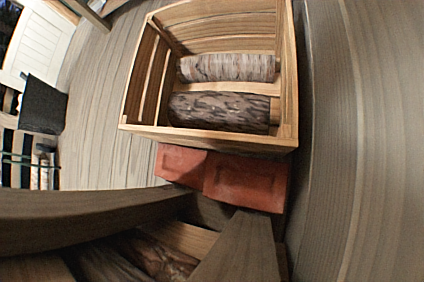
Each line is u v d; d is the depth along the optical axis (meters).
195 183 0.464
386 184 0.068
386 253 0.051
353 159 0.123
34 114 0.638
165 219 0.377
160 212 0.321
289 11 0.267
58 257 0.098
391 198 0.060
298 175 0.370
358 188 0.109
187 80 0.559
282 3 0.294
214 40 0.499
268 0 0.316
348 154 0.134
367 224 0.082
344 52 0.142
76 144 0.844
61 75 1.278
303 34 0.366
